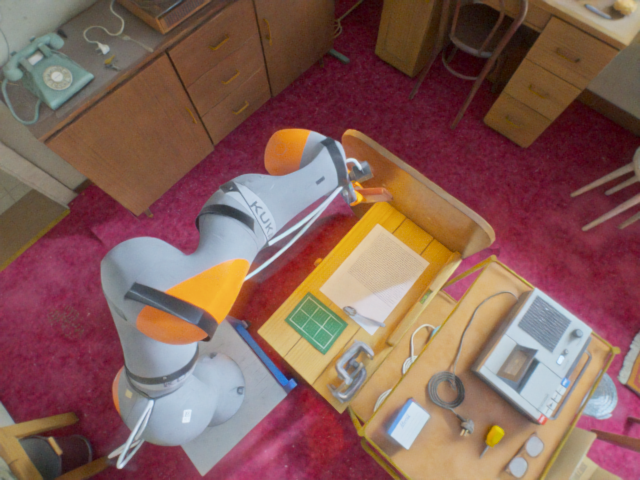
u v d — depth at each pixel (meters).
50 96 1.115
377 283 1.161
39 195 1.944
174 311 0.465
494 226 1.803
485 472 0.836
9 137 1.429
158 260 0.500
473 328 0.958
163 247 0.530
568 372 0.877
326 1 1.744
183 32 1.261
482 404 0.890
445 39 2.129
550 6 1.319
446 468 0.842
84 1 1.320
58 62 1.126
